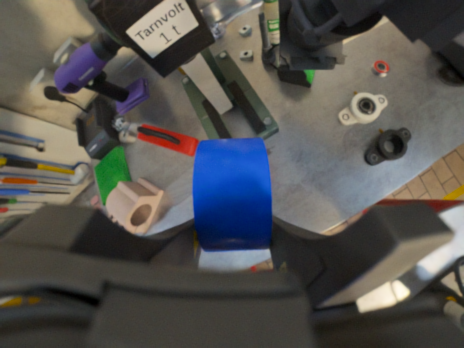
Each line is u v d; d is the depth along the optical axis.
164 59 0.130
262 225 0.104
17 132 0.386
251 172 0.106
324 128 0.334
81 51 0.239
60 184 0.654
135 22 0.092
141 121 0.463
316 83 0.349
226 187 0.103
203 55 0.285
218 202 0.102
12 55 0.283
